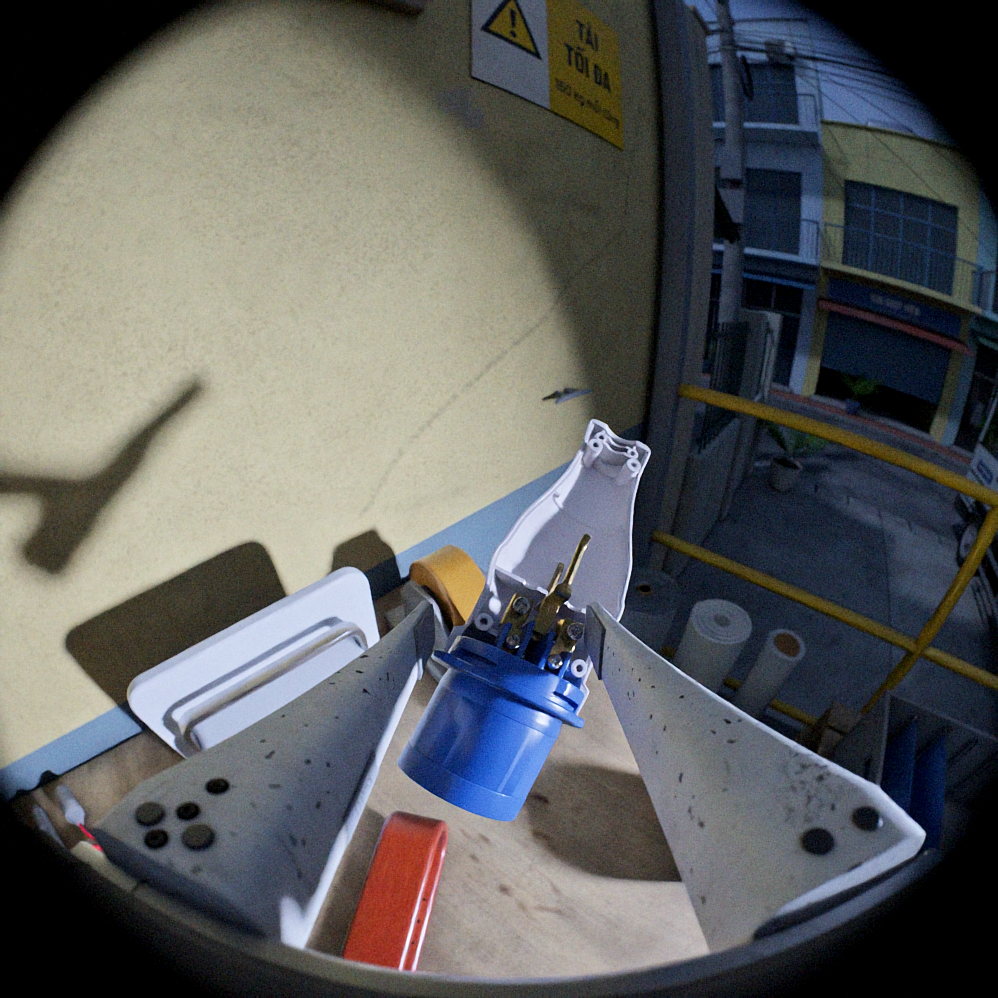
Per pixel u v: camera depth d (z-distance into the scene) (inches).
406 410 19.62
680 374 37.65
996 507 18.14
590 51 17.67
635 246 30.03
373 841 10.67
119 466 10.47
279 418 14.93
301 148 10.87
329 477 17.63
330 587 12.48
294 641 12.16
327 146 11.52
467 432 23.27
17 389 6.72
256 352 13.26
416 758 4.29
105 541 10.57
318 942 7.03
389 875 8.04
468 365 21.57
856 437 27.30
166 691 8.72
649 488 43.73
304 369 15.02
